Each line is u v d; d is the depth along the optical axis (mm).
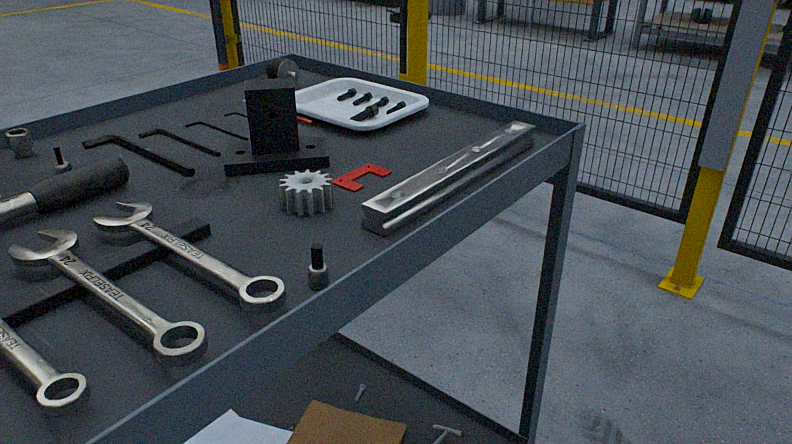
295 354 511
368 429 1230
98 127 907
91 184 697
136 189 733
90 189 698
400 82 1037
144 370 469
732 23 1633
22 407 437
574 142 848
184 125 917
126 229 621
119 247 621
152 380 460
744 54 1537
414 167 791
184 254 572
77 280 538
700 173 1755
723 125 1630
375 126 871
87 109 911
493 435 1224
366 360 1409
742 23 1514
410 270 615
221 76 1075
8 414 432
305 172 706
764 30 1492
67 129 898
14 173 770
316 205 683
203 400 443
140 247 595
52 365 447
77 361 478
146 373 466
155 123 923
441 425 1246
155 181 752
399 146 851
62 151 830
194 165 793
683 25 4250
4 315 505
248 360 467
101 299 517
